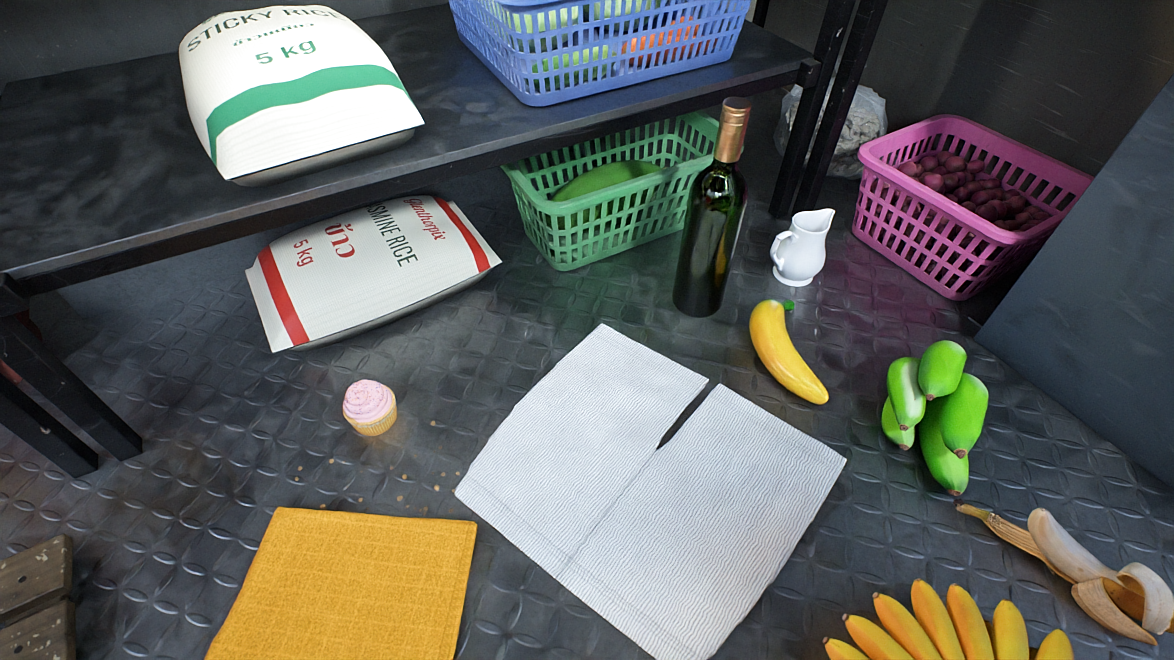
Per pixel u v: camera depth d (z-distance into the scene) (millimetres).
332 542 604
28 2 775
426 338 817
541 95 699
